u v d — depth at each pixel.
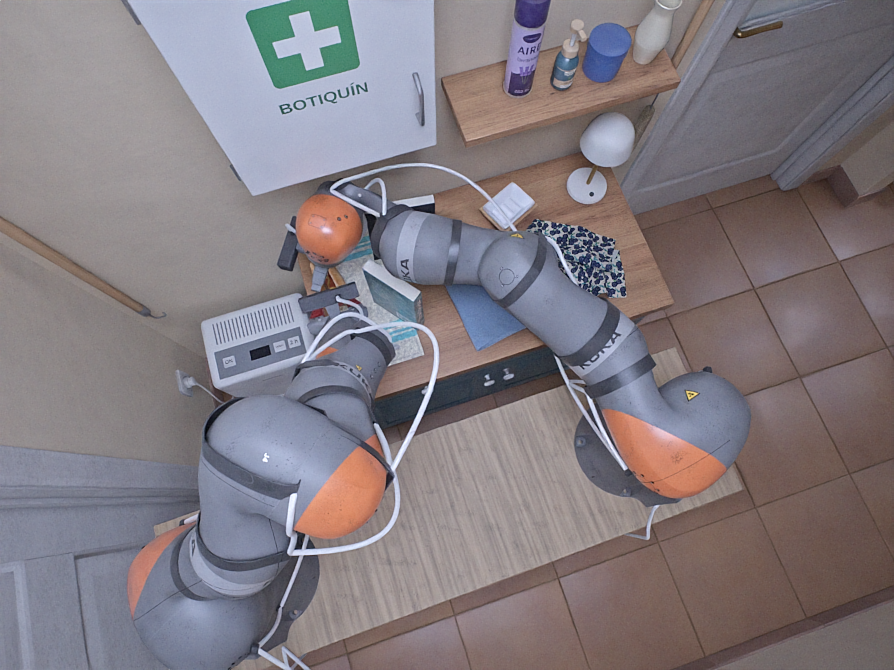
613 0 1.024
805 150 2.158
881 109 1.860
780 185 2.346
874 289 2.224
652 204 2.262
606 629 1.882
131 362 1.500
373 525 1.246
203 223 1.272
